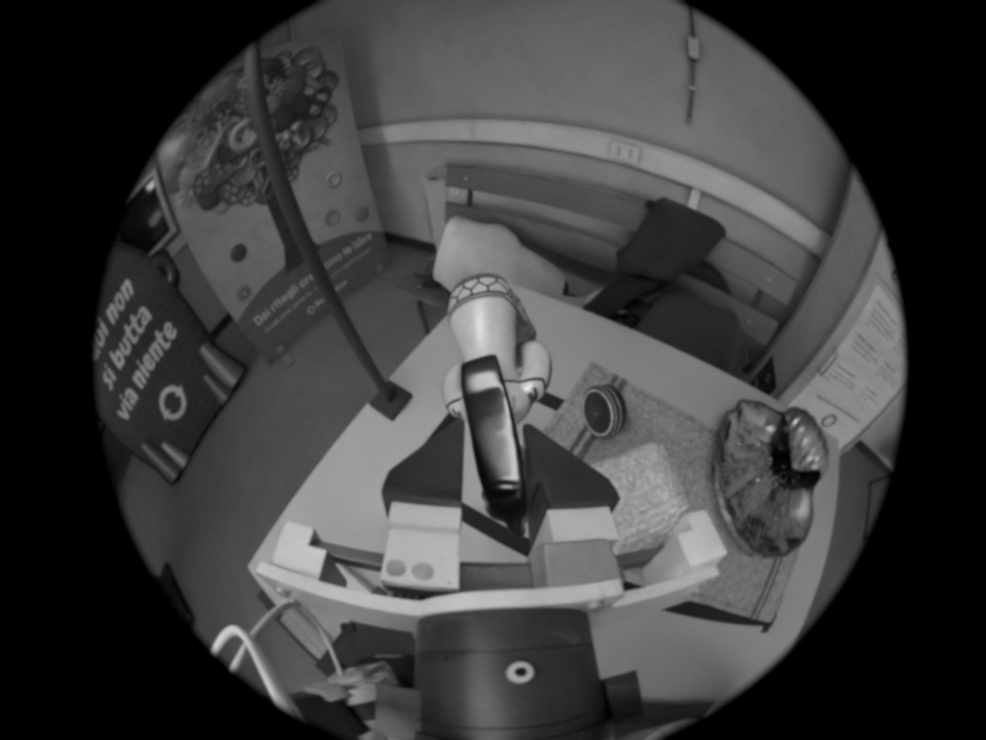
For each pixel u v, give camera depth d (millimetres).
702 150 825
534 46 790
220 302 1832
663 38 497
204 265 990
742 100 526
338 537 393
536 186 1063
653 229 843
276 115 861
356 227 1735
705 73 535
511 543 391
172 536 857
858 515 673
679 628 276
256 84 109
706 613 279
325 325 1824
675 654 247
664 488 371
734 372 782
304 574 71
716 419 477
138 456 771
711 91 589
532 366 163
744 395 499
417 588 72
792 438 353
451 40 868
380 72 1138
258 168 985
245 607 757
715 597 290
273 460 1274
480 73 1003
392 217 2145
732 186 816
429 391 548
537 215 1294
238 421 1410
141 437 815
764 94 423
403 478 97
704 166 837
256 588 848
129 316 660
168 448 1044
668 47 526
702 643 245
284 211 230
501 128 1173
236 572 871
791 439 355
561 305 660
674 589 74
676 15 347
